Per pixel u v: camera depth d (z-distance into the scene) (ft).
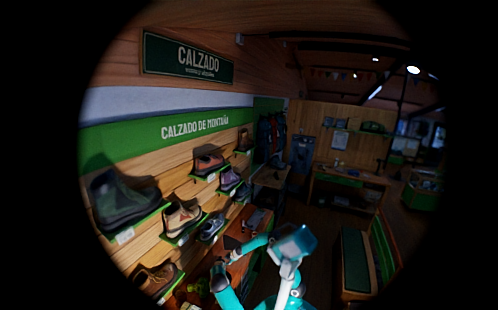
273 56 7.200
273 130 7.675
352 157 11.500
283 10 1.768
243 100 5.318
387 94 17.283
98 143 1.715
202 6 1.450
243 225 5.511
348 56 11.944
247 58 5.027
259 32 4.175
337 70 14.653
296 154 12.469
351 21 2.130
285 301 2.241
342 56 12.144
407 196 11.804
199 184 3.841
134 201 1.986
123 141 2.028
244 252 3.431
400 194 13.772
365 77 14.691
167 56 2.427
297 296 2.805
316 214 10.771
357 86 17.211
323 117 11.490
